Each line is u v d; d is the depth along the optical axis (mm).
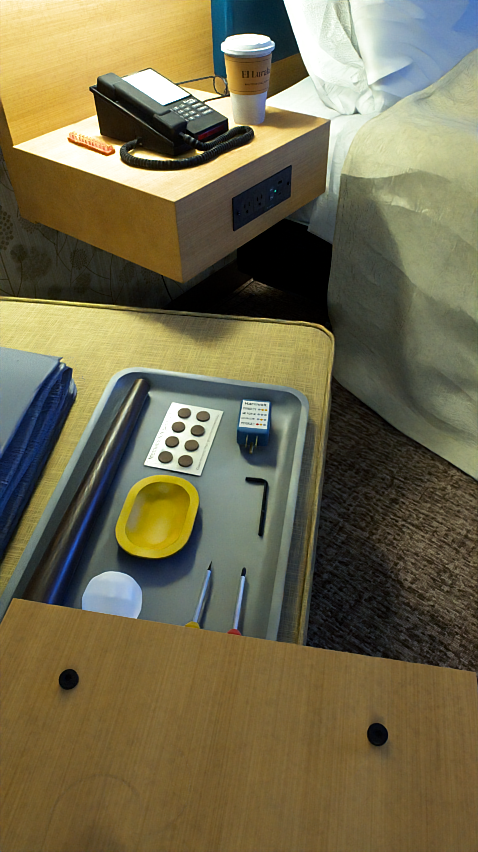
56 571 605
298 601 633
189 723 402
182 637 445
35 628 452
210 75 1389
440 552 1228
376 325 1454
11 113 1048
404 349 1389
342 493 1343
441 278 1244
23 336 975
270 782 375
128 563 655
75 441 799
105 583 573
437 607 1141
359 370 1559
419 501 1322
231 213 1018
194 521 677
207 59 1360
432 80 1316
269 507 713
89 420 783
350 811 362
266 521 698
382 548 1238
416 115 1253
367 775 376
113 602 564
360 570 1202
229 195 992
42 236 1274
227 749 389
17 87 1035
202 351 936
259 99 1092
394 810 362
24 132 1084
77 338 968
